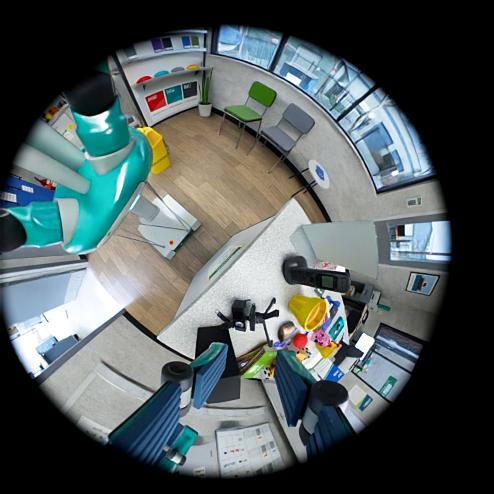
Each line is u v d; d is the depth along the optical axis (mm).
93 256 899
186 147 1036
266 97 458
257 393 959
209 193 1124
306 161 976
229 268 254
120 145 123
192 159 1064
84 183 122
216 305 250
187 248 1117
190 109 906
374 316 797
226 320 242
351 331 732
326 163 773
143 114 576
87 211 150
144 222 830
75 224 137
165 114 775
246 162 1171
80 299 835
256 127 994
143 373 524
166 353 949
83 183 119
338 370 251
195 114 992
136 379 423
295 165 1164
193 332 244
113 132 85
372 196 510
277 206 1258
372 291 988
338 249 177
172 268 1101
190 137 1029
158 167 915
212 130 1067
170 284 1103
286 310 286
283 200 1271
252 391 980
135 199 237
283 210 268
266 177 1221
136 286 1035
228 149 1124
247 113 680
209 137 1071
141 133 169
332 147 557
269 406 698
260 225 450
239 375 108
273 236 265
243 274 257
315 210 1383
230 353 158
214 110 990
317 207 1392
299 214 278
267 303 272
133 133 156
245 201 1190
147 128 564
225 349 58
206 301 246
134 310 1032
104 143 89
